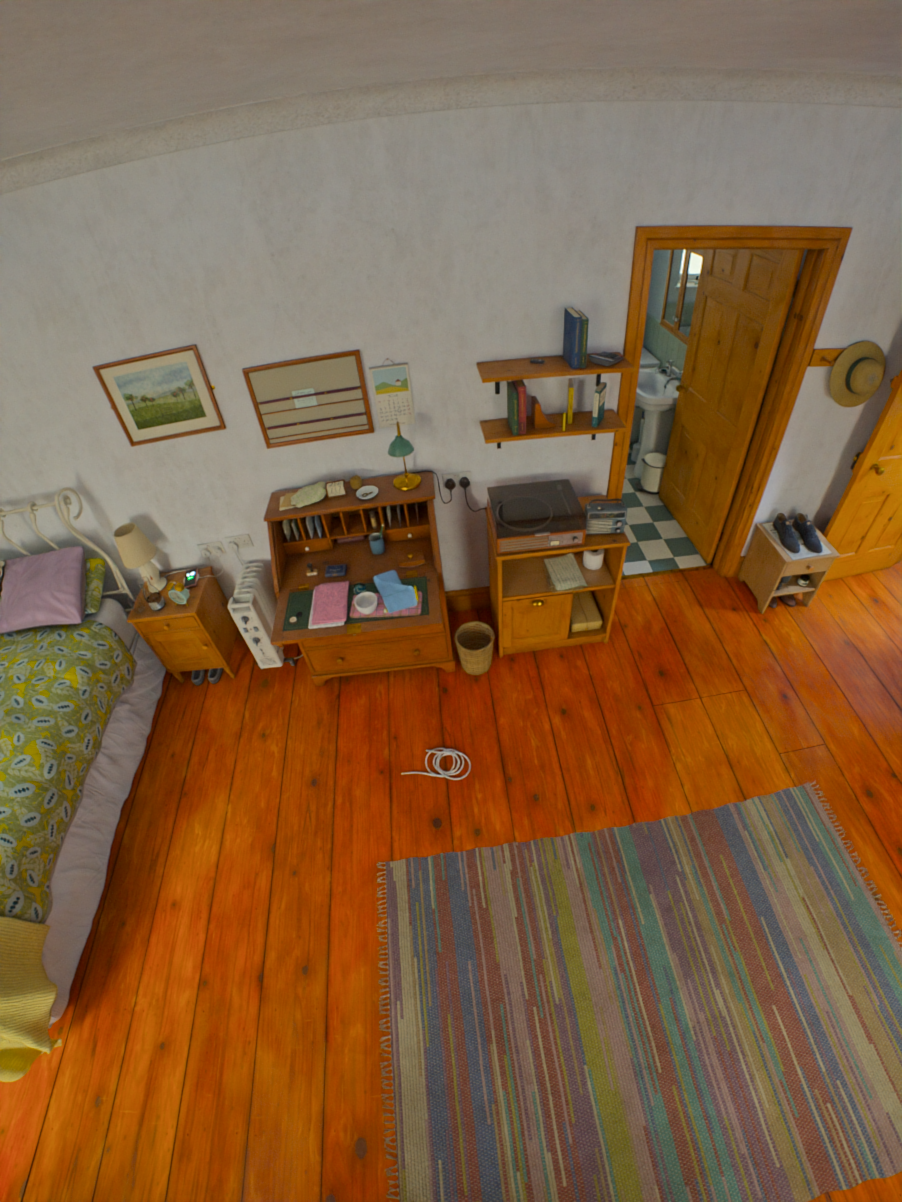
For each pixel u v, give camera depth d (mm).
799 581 2949
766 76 1451
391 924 2007
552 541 2406
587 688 2787
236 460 2419
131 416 2181
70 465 2315
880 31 845
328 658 2787
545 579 2729
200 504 2570
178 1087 1601
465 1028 1712
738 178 1707
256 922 2035
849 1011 1592
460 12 714
